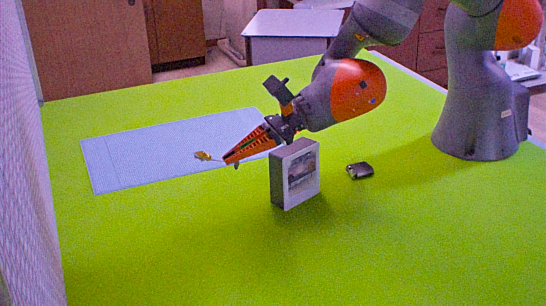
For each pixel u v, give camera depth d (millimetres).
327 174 1618
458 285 1205
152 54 4800
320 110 1317
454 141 1665
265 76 2294
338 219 1428
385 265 1270
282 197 1453
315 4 3261
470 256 1285
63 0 3120
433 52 3644
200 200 1529
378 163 1660
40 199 1085
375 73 1320
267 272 1266
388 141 1774
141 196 1559
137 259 1325
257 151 1323
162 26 4738
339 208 1470
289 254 1317
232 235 1389
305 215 1449
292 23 2863
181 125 1929
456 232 1363
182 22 4785
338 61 1355
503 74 1622
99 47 3286
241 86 2213
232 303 1187
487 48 1566
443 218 1414
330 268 1269
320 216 1443
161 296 1214
